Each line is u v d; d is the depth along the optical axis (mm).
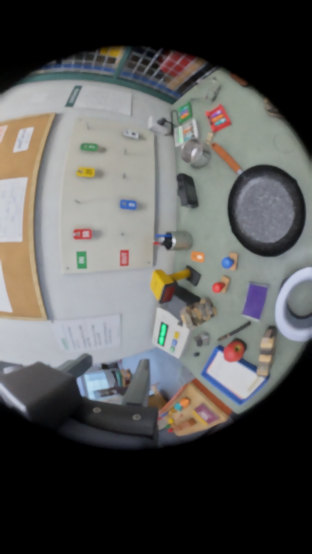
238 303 274
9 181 266
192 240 460
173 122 443
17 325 337
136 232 467
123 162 407
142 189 451
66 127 309
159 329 523
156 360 2227
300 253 113
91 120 326
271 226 185
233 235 302
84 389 4077
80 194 374
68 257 389
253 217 231
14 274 320
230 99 146
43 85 175
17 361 326
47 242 367
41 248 361
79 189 370
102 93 306
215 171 325
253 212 229
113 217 427
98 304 464
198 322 305
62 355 427
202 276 416
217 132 264
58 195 358
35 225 343
